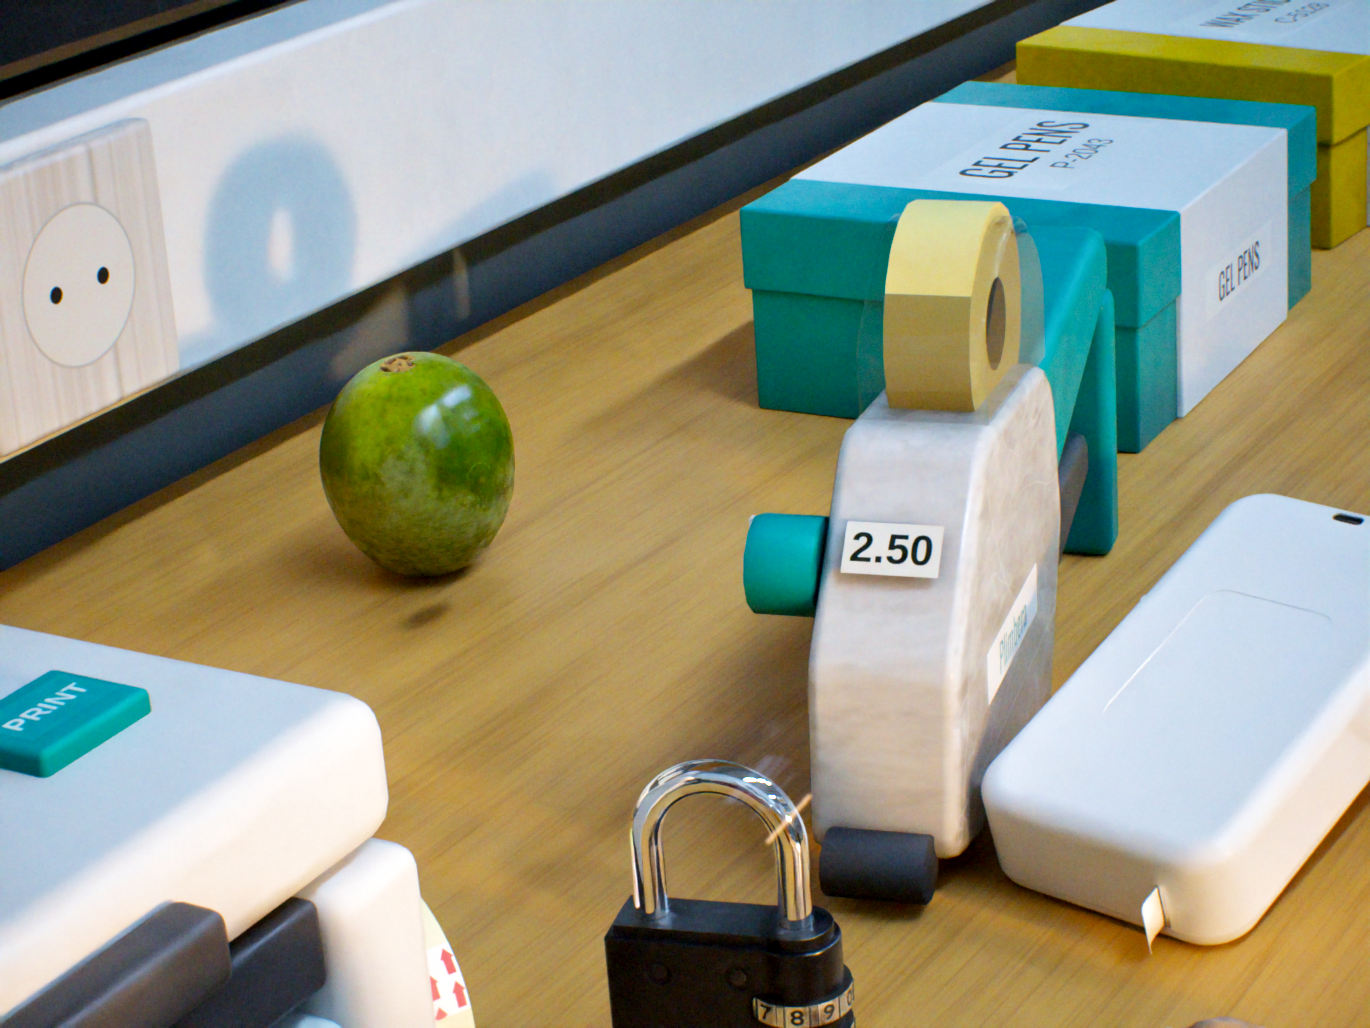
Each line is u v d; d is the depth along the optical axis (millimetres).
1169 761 693
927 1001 671
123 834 477
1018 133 1098
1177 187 1017
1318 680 702
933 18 1345
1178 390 1015
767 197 1039
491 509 911
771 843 749
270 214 965
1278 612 728
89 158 873
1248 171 1050
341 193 995
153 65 942
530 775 794
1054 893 706
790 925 590
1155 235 971
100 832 478
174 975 460
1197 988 667
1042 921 702
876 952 694
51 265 866
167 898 475
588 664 859
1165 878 673
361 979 523
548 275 1239
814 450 1013
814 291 1025
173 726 515
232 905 491
